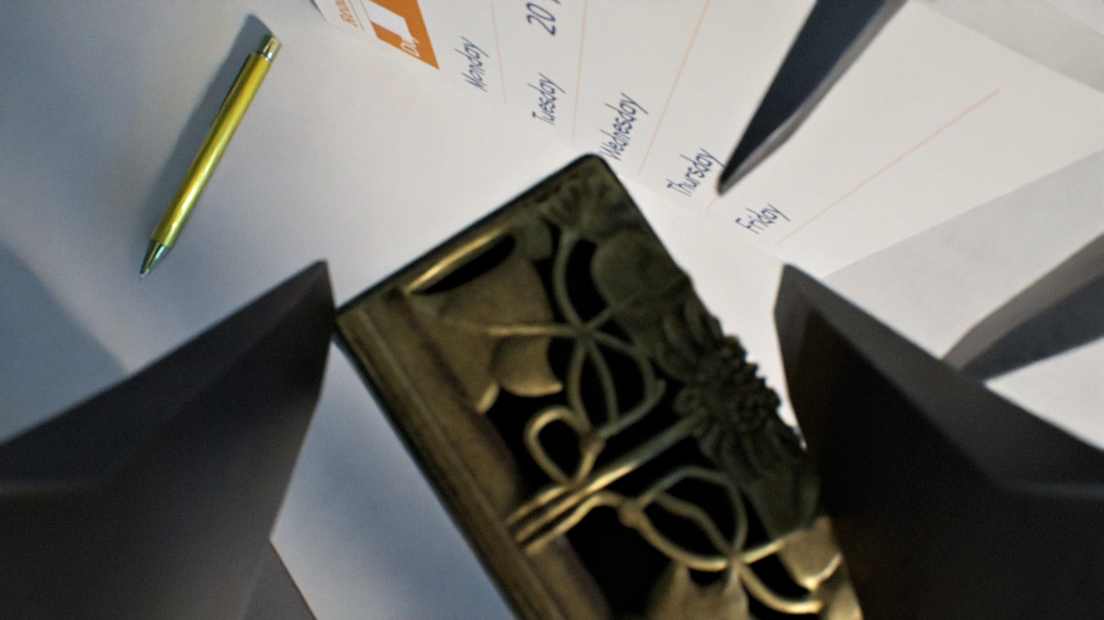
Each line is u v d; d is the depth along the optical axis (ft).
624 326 0.365
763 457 0.364
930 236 1.284
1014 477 0.248
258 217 1.265
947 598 0.277
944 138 0.721
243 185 1.270
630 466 0.355
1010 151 0.689
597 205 0.372
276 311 0.351
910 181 0.827
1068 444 0.264
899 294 1.272
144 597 0.268
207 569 0.306
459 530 0.435
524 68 1.064
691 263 1.271
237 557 0.329
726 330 1.260
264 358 0.335
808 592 0.359
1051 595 0.227
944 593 0.279
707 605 0.350
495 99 1.244
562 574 0.353
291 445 0.369
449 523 1.216
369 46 1.301
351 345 0.435
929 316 1.269
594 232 0.370
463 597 1.204
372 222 1.268
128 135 1.275
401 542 1.212
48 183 1.264
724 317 1.262
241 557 0.332
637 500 0.354
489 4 0.933
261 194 1.269
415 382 0.357
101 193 1.264
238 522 0.327
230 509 0.319
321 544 1.209
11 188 1.262
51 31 1.293
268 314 0.348
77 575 0.235
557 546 0.355
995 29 1.327
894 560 0.310
